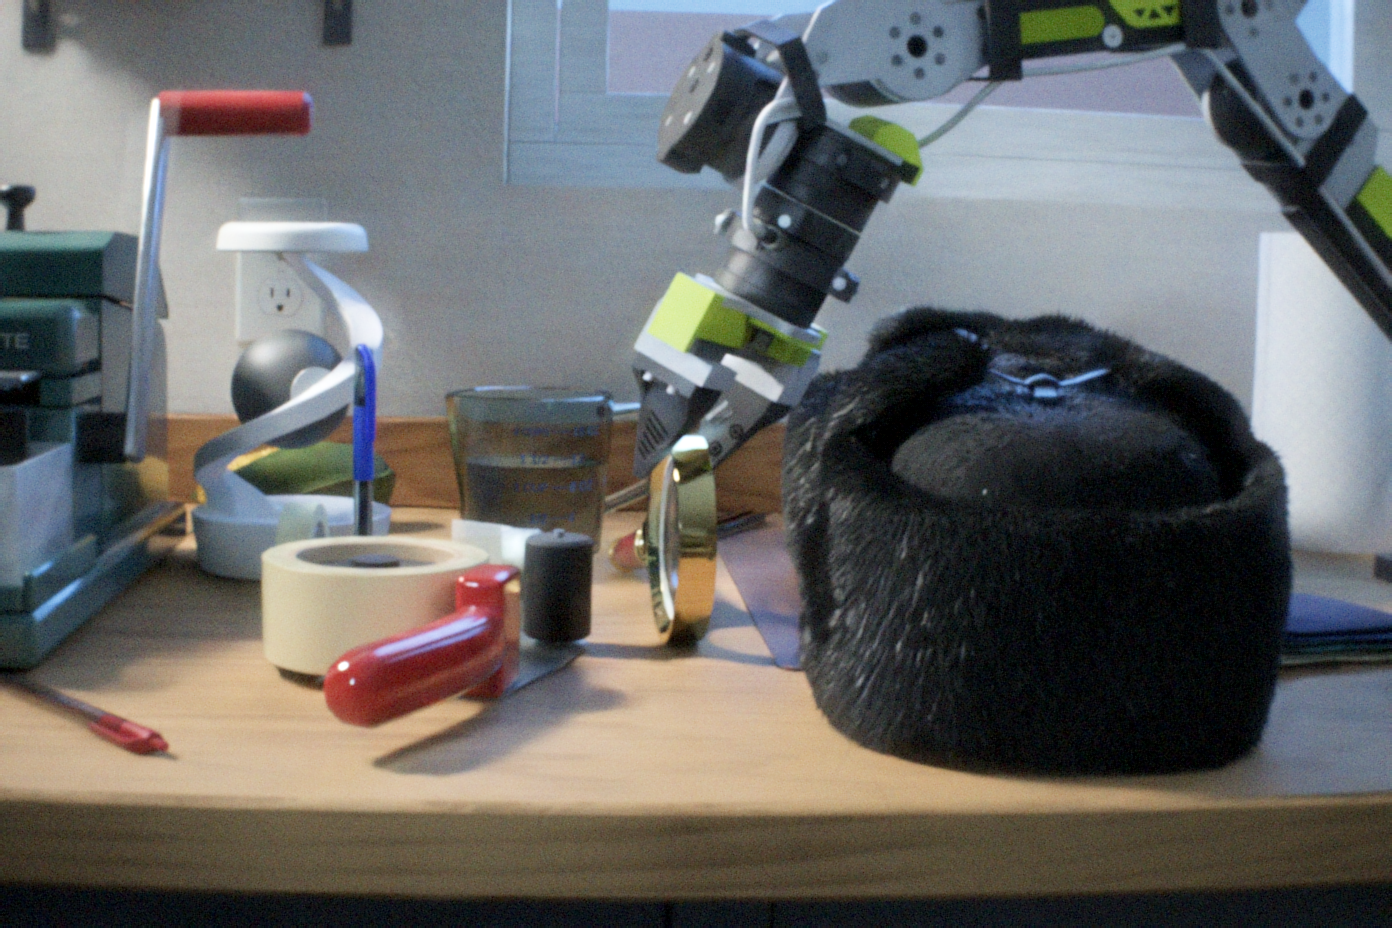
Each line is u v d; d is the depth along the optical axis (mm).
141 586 1063
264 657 894
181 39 1379
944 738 725
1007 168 1523
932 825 685
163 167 999
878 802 686
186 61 1381
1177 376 777
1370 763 740
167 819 665
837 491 765
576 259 1420
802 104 890
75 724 756
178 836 666
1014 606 711
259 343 1107
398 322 1416
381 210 1405
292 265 1142
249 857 669
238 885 670
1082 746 719
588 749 749
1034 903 729
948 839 686
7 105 1375
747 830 680
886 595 731
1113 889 693
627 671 889
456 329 1420
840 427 803
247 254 1397
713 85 880
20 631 818
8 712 769
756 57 950
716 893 682
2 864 663
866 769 729
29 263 986
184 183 1392
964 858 687
